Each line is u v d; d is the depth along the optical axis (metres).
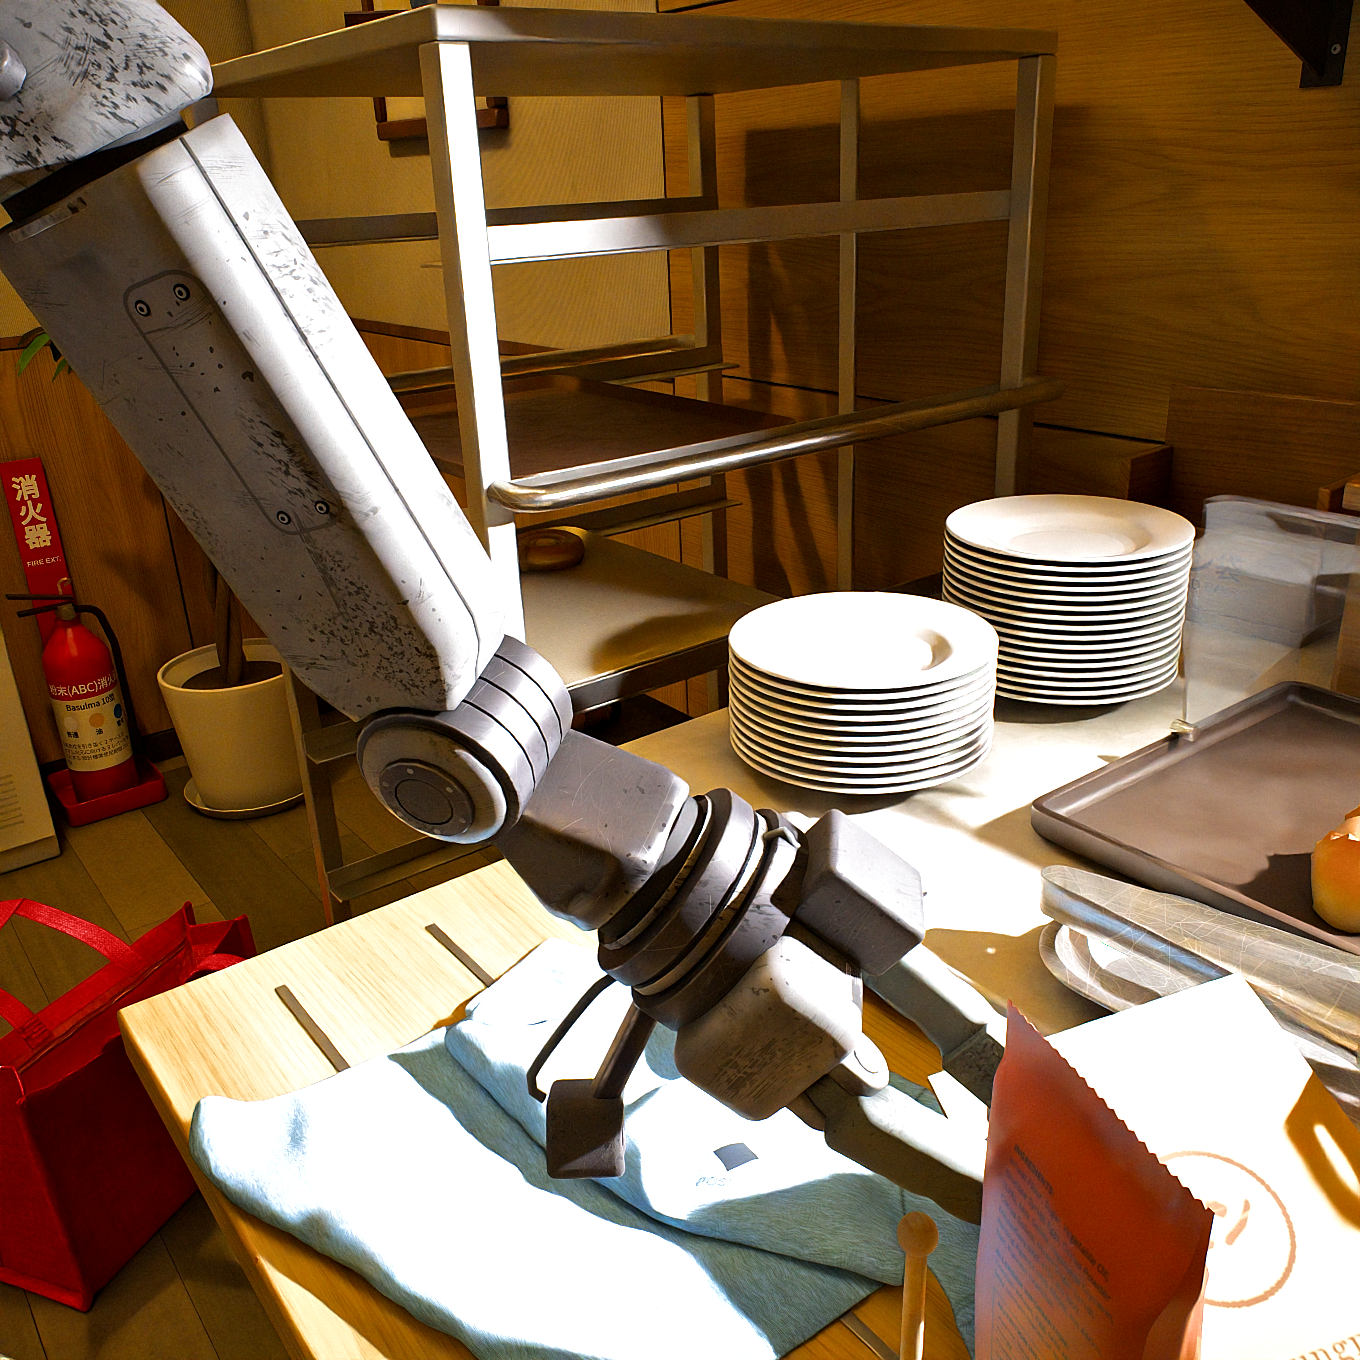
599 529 1.490
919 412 1.028
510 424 1.177
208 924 1.643
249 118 2.570
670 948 0.333
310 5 2.278
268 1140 0.556
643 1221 0.506
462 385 0.833
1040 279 1.143
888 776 0.705
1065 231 1.159
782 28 0.895
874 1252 0.474
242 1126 0.558
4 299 2.394
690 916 0.331
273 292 0.266
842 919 0.341
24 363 2.123
